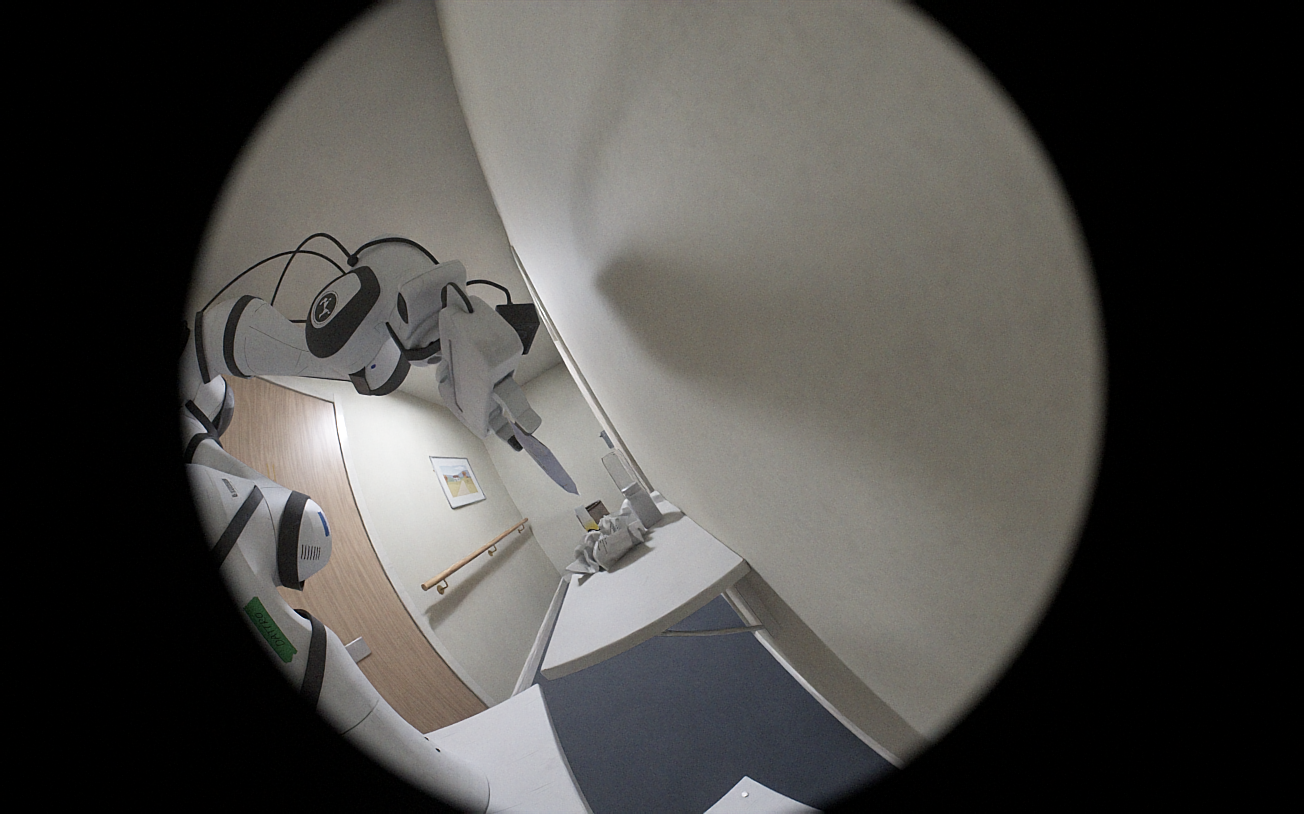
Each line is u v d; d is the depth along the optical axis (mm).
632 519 554
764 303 61
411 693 294
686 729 404
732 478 145
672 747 334
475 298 176
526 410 216
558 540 2612
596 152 83
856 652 82
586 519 507
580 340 456
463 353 171
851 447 55
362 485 840
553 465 244
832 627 104
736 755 232
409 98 334
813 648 162
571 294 301
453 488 1714
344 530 580
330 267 589
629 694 674
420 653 504
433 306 187
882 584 54
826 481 69
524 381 3019
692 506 332
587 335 352
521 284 1650
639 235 96
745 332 74
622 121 60
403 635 506
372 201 556
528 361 2667
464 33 91
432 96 386
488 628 1022
